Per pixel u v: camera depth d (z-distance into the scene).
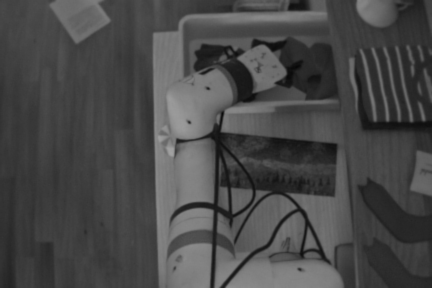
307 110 1.511
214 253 0.760
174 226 0.909
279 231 1.441
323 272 0.793
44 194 2.266
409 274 0.979
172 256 0.851
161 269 1.416
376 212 1.007
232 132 1.507
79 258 2.201
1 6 2.493
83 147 2.318
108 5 2.487
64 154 2.310
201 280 0.781
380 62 1.020
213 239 0.763
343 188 1.469
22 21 2.470
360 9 1.100
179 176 1.050
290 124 1.513
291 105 1.394
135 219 2.243
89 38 2.444
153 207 2.256
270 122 1.515
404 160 1.039
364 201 1.014
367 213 1.014
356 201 1.019
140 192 2.271
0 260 2.194
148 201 2.262
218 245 0.852
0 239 2.216
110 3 2.489
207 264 0.807
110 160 2.304
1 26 2.465
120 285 2.175
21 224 2.234
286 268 0.804
